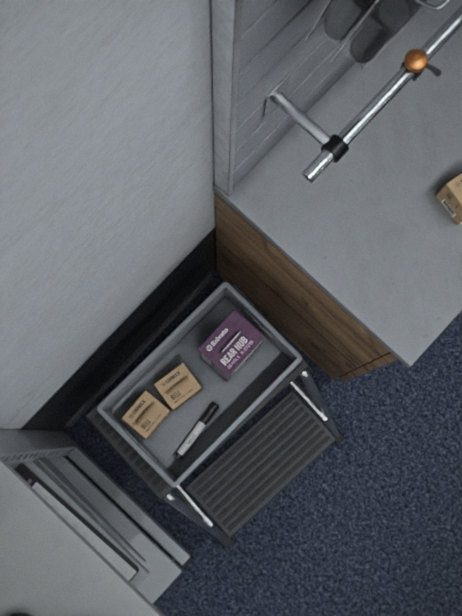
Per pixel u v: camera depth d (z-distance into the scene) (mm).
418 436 2355
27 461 1828
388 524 2321
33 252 1055
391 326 1534
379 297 1540
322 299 1651
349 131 1277
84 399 2238
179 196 1438
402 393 2370
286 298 1924
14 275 1062
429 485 2338
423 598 2297
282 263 1663
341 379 2269
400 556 2311
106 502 2173
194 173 1405
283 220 1554
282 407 2112
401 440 2352
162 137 1128
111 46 801
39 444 1855
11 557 1415
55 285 1239
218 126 1248
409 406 2365
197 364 1880
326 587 2295
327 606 2288
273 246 1604
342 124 1582
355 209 1561
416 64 1272
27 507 1426
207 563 2295
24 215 941
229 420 1866
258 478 2087
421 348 1530
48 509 1427
